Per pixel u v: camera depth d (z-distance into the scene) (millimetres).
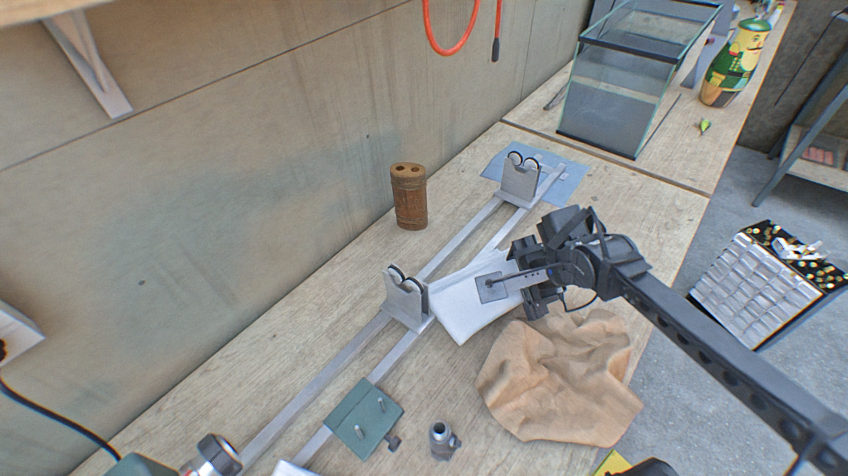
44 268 450
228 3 480
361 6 637
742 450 1296
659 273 814
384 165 875
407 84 815
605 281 486
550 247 568
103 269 501
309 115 651
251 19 510
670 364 1502
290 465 521
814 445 307
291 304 781
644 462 600
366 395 623
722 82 1191
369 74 717
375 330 718
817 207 2070
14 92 369
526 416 619
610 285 487
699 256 1861
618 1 1322
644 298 427
